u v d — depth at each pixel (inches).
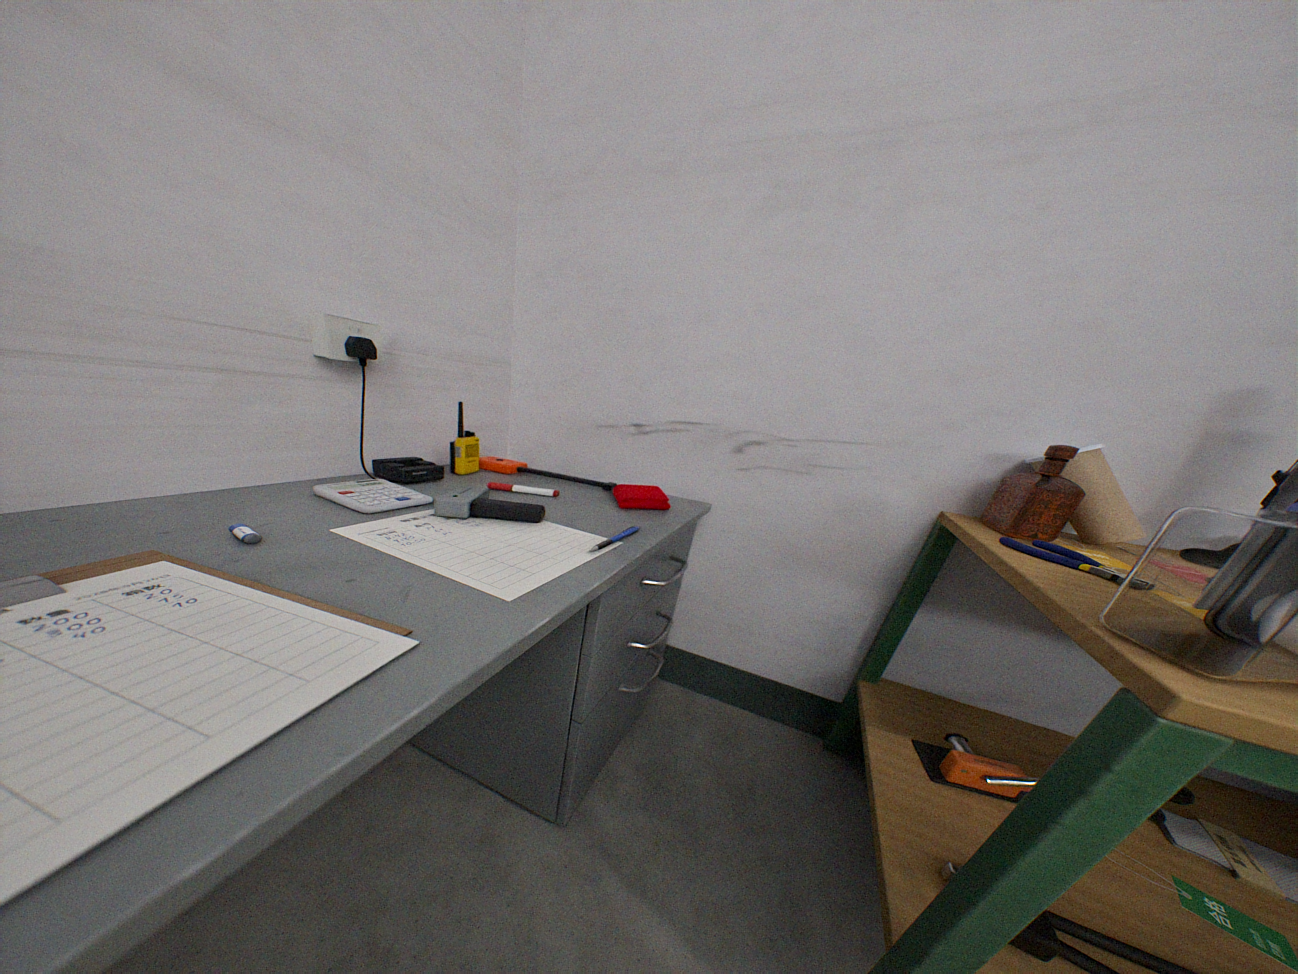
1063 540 23.99
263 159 20.33
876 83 23.77
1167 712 9.53
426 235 28.59
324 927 21.74
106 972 19.32
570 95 30.39
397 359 29.58
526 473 36.53
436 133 27.05
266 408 23.65
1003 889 12.52
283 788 7.34
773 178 27.07
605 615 20.99
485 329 35.67
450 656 11.33
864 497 30.85
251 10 18.49
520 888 24.43
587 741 25.57
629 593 23.47
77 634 10.36
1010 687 30.88
